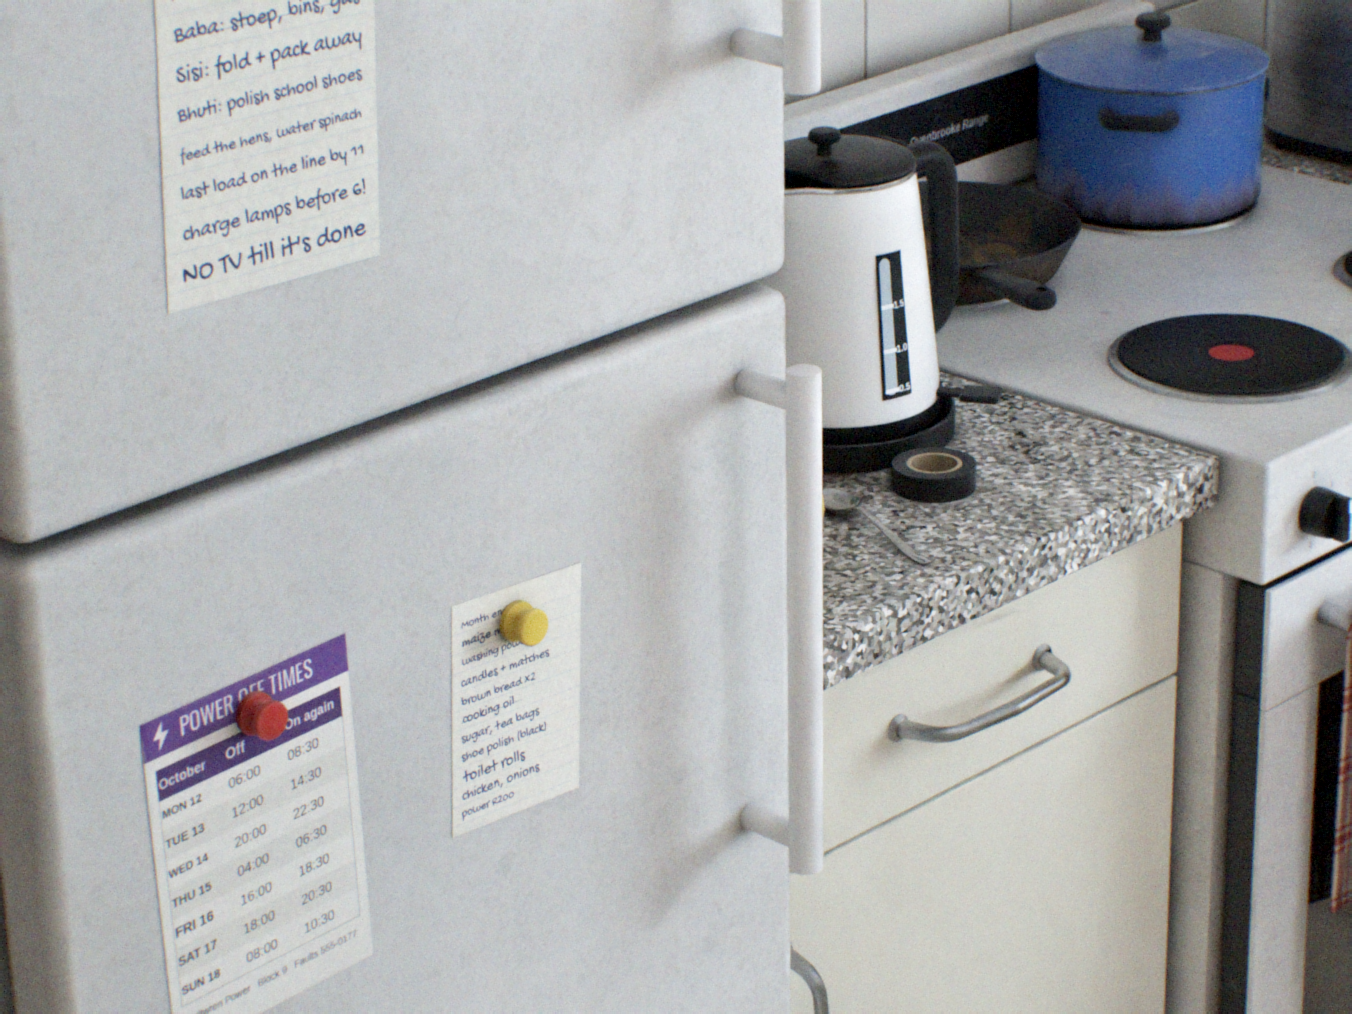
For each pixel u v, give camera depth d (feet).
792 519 7.669
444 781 7.372
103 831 6.764
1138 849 9.714
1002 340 10.125
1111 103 10.780
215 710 6.883
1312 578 9.525
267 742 6.998
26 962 6.838
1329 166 11.494
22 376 6.369
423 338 7.022
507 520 7.310
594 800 7.707
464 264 7.049
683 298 7.514
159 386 6.592
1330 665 9.696
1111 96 10.772
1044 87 10.980
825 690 8.608
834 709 8.650
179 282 6.561
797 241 9.171
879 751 8.814
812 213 9.140
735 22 7.412
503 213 7.088
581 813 7.689
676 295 7.493
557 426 7.343
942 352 10.049
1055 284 10.531
